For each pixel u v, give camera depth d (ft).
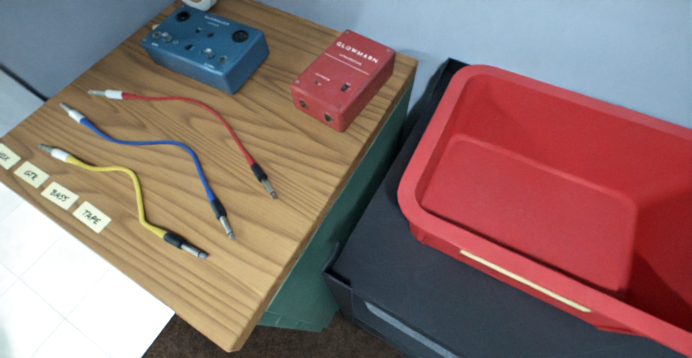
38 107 1.508
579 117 0.961
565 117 0.982
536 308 0.950
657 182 0.992
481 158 1.187
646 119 0.896
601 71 1.138
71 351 3.616
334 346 3.551
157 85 1.427
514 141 1.144
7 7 1.303
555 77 1.242
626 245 1.017
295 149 1.243
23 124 1.348
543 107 0.992
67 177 1.218
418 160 0.859
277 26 1.588
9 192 4.611
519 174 1.151
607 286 0.965
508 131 1.124
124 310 3.804
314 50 1.499
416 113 1.836
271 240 1.075
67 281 3.986
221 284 1.013
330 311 2.949
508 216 1.078
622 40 1.030
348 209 1.548
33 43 1.426
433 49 1.428
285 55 1.490
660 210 0.974
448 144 1.214
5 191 4.621
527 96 0.989
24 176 1.225
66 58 1.561
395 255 1.038
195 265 1.044
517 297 0.966
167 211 1.138
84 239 1.099
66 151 1.275
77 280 3.988
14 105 1.430
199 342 3.615
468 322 0.939
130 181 1.201
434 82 1.579
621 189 1.082
